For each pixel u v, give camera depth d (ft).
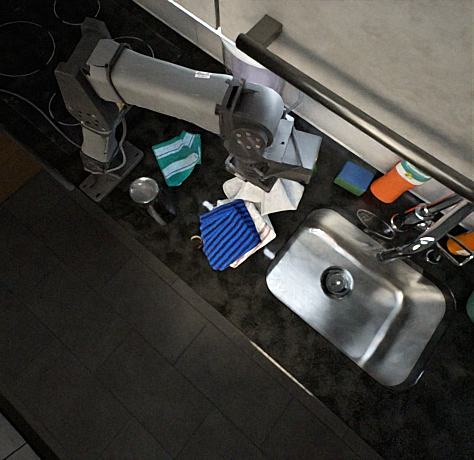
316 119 2.535
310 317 2.790
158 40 2.864
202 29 2.618
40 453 4.400
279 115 1.071
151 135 2.567
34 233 5.331
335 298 2.841
